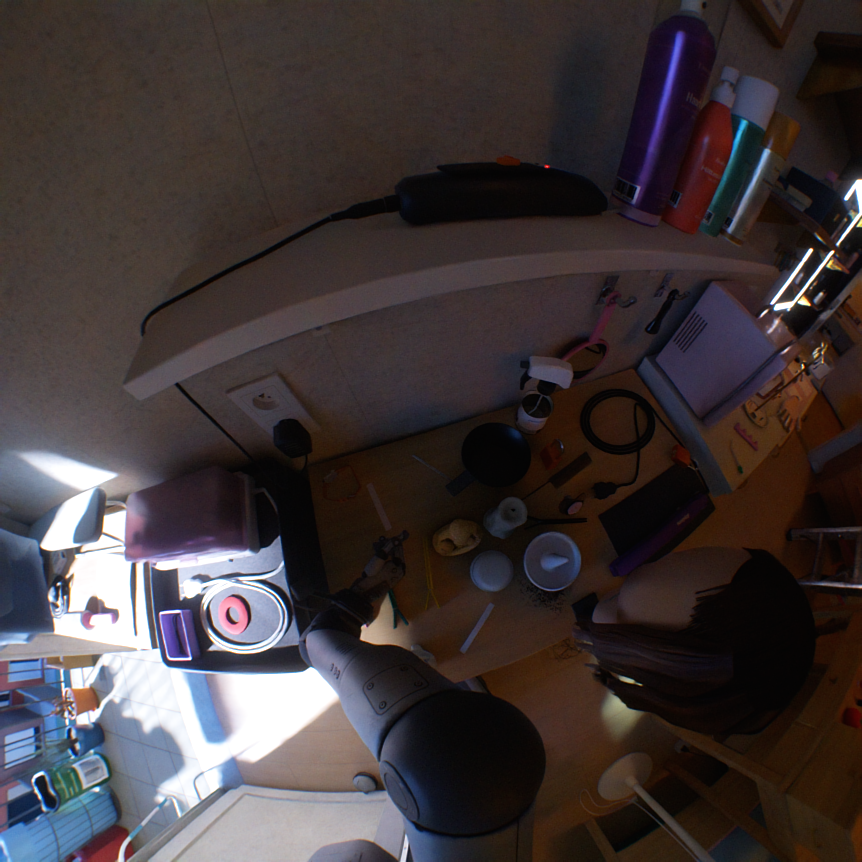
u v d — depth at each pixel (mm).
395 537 401
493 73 119
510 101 143
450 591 424
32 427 157
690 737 385
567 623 383
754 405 533
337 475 527
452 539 402
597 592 405
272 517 434
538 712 754
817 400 1454
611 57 95
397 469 537
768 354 307
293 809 363
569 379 419
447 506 499
